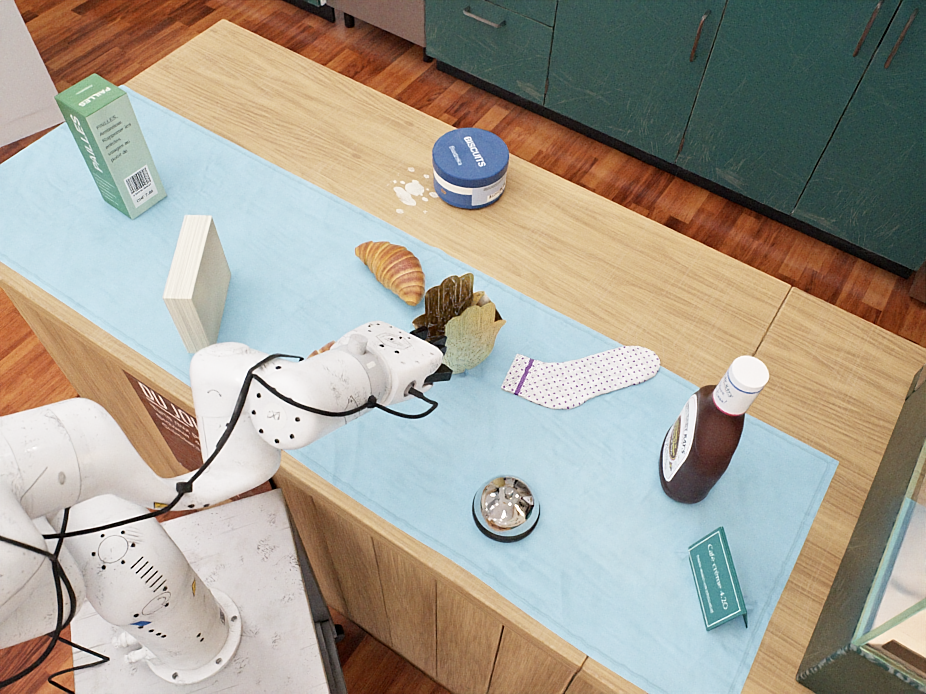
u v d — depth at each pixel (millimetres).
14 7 2337
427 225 1257
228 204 1265
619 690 869
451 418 1056
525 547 958
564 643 896
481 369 1098
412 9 2769
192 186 1285
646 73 2391
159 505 687
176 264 1028
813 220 2419
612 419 1065
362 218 1259
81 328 1117
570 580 937
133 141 1158
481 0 2548
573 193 1311
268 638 1042
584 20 2385
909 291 2365
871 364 1135
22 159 1303
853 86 2067
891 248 2335
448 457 1023
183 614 877
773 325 1169
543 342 1134
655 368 1109
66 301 1142
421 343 895
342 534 1240
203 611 928
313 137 1365
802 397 1098
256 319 1137
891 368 1133
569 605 920
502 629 1117
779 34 2082
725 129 2372
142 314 1134
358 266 1202
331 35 3070
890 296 2420
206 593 943
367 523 969
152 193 1240
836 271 2470
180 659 962
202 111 1393
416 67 2976
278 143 1353
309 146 1352
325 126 1383
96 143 1111
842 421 1078
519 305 1171
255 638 1041
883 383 1117
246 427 740
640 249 1245
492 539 956
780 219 2570
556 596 925
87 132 1104
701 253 1246
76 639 1031
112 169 1153
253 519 1135
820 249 2521
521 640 1088
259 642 1038
